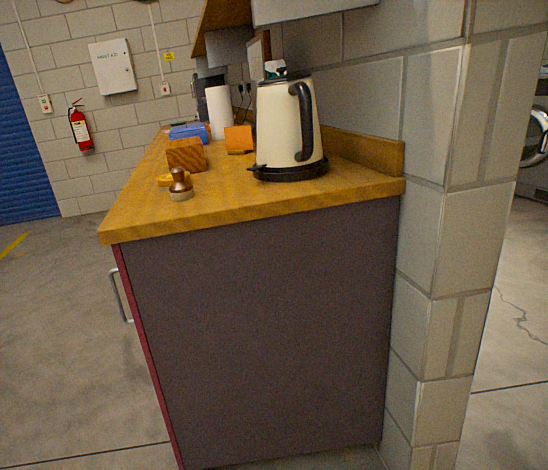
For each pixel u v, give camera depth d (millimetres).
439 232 539
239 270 662
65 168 3414
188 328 711
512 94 459
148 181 906
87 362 1473
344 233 641
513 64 444
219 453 875
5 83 3216
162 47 3032
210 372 763
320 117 929
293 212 608
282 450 883
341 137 781
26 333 1753
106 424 1168
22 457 1106
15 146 3436
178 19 2955
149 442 1080
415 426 719
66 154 3361
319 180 662
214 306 692
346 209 622
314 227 633
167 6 2912
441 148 502
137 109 3228
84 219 3448
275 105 654
